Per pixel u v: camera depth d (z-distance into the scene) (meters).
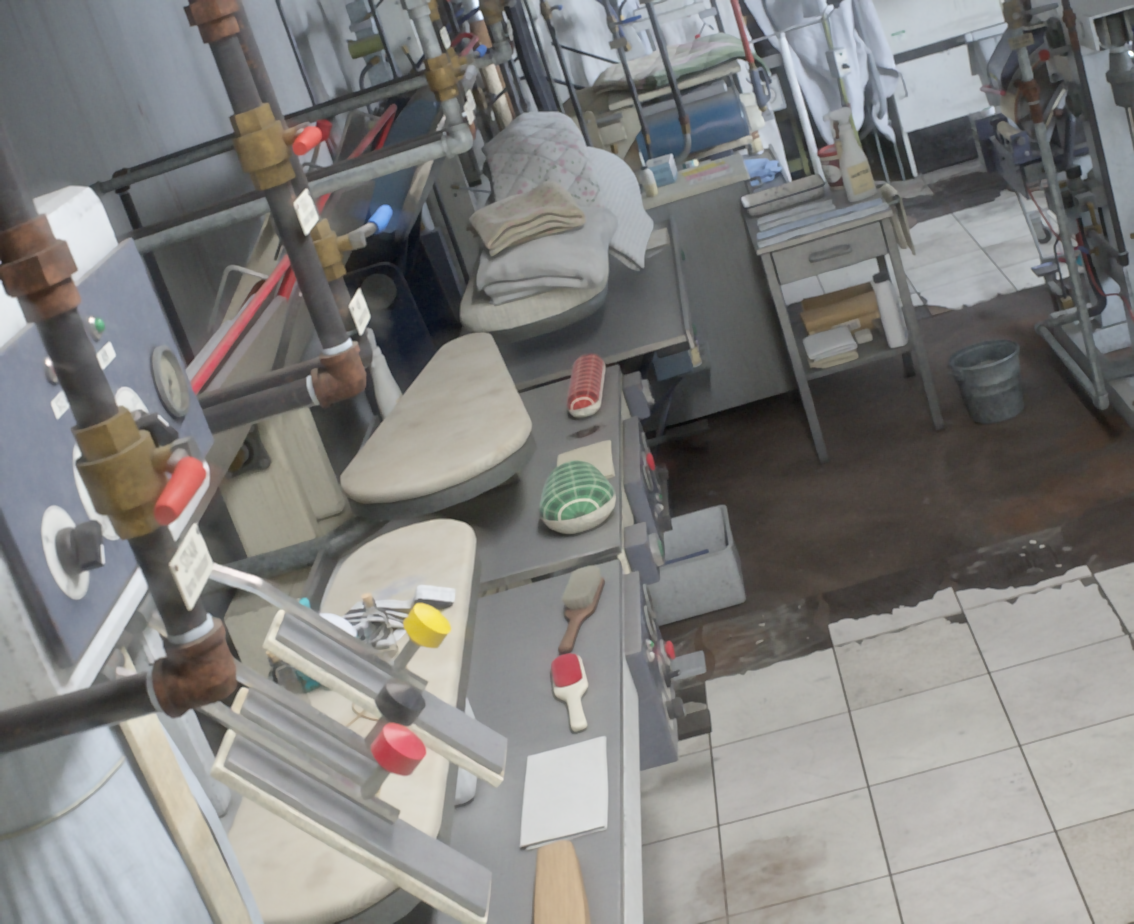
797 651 4.259
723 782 3.794
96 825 1.322
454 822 2.395
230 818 2.660
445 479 3.176
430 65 2.714
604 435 3.710
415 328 4.825
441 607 2.581
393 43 6.852
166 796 1.393
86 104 4.302
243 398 1.602
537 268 4.290
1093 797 3.299
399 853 1.284
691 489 5.458
